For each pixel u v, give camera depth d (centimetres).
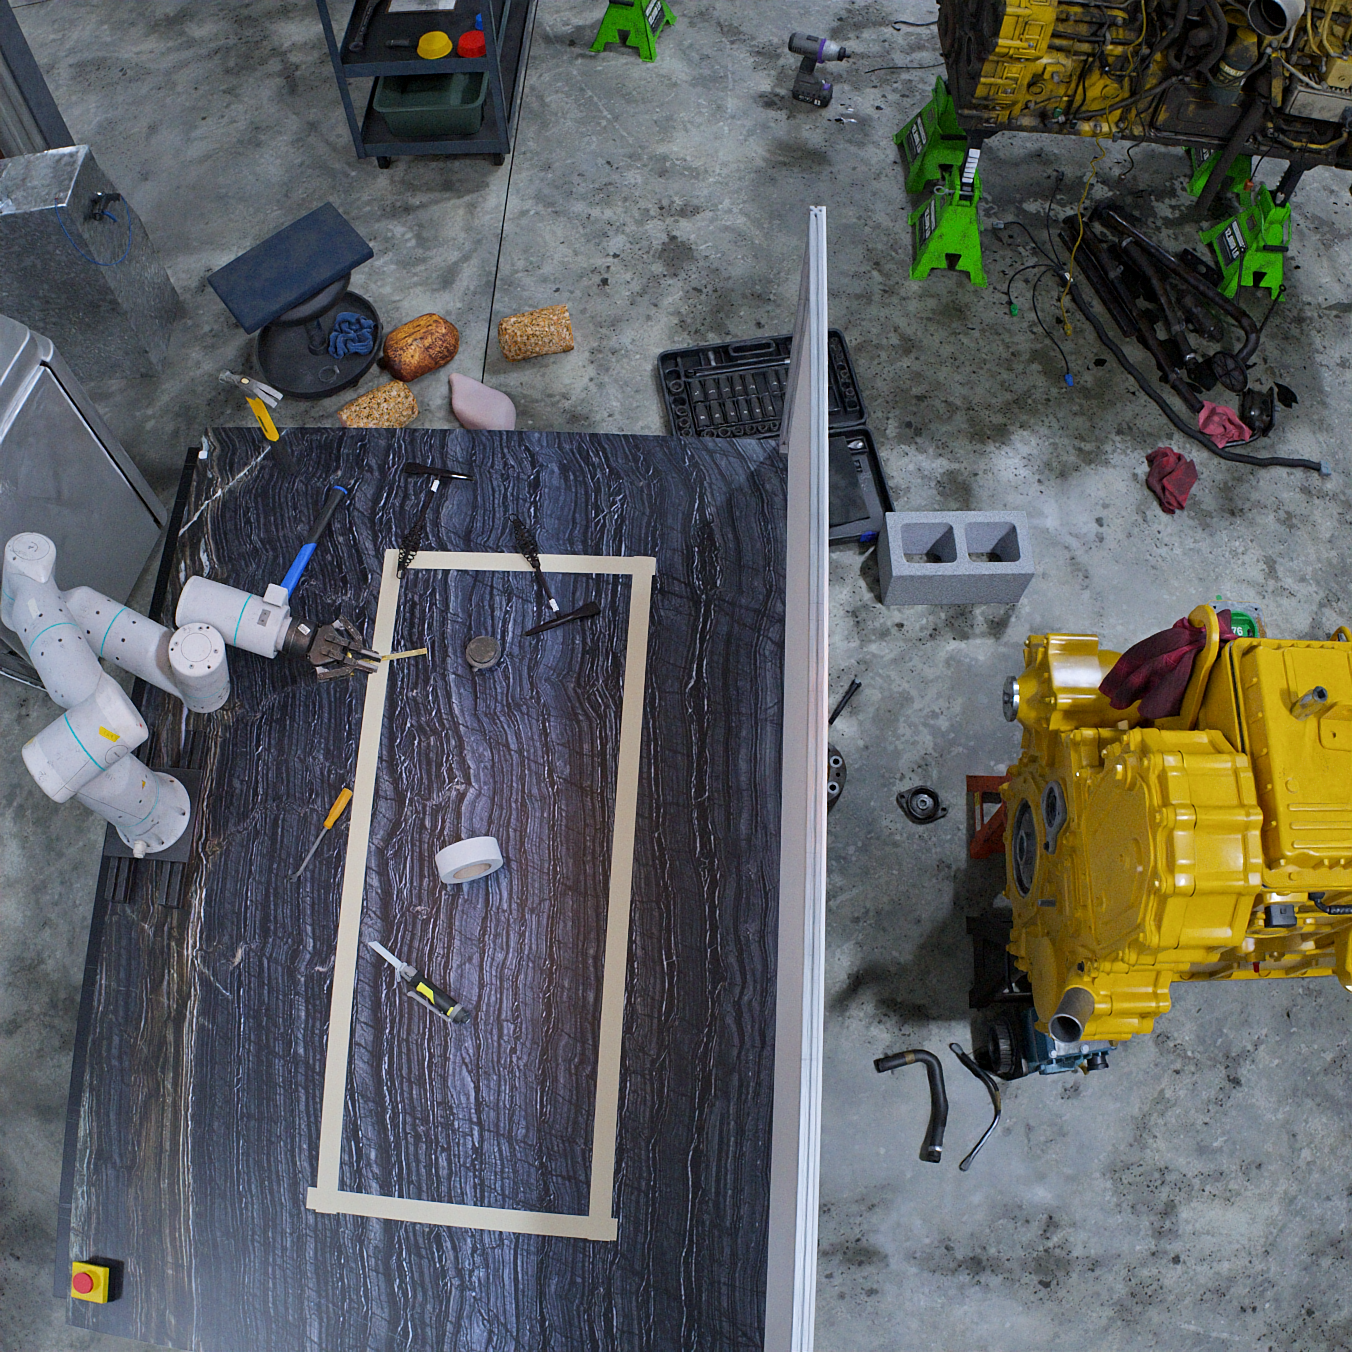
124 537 327.7
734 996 224.3
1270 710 189.4
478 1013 222.5
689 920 229.2
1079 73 314.6
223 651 210.0
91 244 312.3
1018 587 335.7
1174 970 208.3
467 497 260.0
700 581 253.6
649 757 240.2
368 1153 213.0
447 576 253.4
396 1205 209.8
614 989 224.5
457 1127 215.1
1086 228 391.1
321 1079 217.5
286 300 322.1
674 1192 211.7
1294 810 183.2
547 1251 207.6
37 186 296.3
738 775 239.2
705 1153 214.2
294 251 328.3
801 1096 148.5
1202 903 184.8
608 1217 209.9
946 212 366.7
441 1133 214.7
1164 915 184.6
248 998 222.4
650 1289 205.5
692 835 234.9
